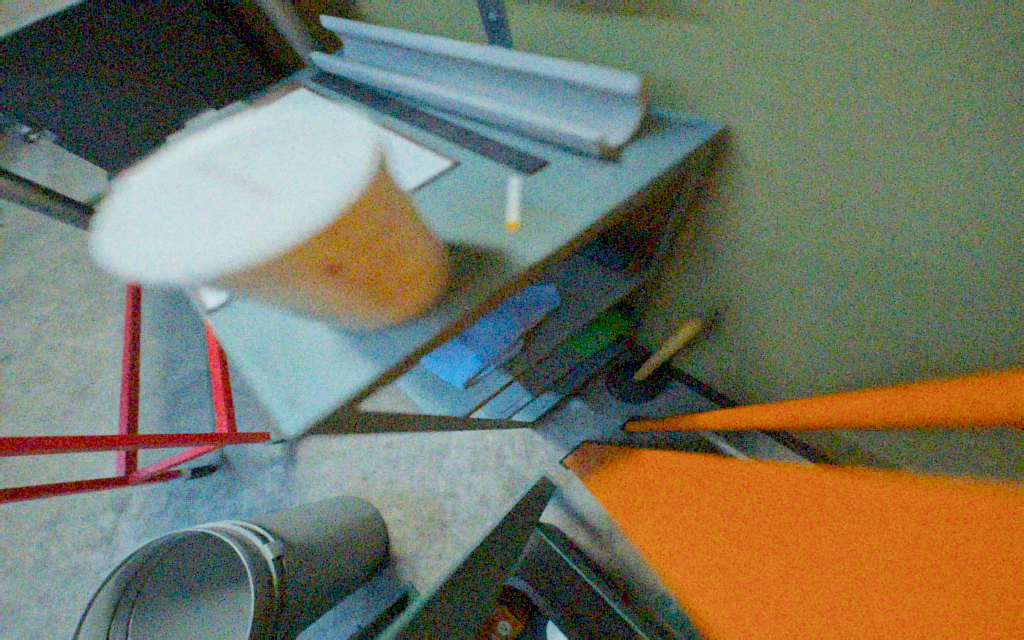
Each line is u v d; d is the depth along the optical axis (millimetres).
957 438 355
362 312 162
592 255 400
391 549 777
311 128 134
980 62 143
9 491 616
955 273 220
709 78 215
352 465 887
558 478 783
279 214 111
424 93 272
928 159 180
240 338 210
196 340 1203
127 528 918
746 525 117
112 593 525
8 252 1742
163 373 1158
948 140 169
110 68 584
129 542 899
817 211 244
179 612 591
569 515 745
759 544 105
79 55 556
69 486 685
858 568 76
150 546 539
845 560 80
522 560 488
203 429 1023
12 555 943
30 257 1679
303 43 393
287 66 724
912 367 311
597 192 213
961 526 69
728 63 202
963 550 65
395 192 135
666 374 849
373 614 725
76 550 915
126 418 848
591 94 220
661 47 218
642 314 624
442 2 302
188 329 1236
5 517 1004
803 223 259
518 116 226
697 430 409
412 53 297
